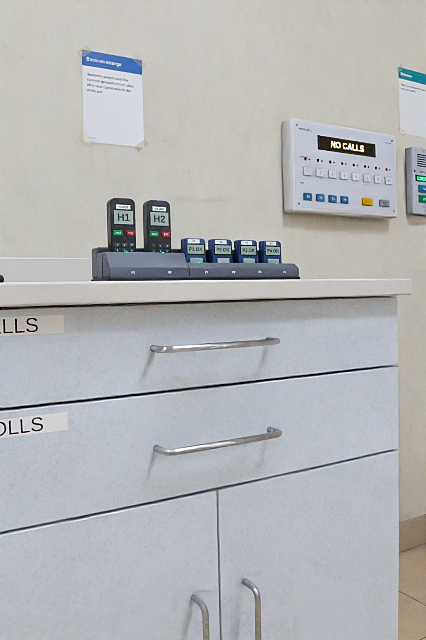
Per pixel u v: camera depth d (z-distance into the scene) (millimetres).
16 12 1237
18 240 1253
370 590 1074
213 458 898
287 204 1580
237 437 919
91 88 1323
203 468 890
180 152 1442
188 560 880
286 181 1580
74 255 1315
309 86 1639
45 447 769
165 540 860
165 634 863
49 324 768
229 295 876
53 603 778
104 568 813
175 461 866
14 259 1232
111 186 1355
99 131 1335
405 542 1865
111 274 995
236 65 1518
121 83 1359
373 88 1763
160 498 855
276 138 1586
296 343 973
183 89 1442
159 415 851
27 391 756
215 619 906
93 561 805
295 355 973
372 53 1759
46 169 1279
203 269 1084
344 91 1705
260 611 900
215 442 855
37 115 1266
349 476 1040
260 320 936
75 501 791
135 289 801
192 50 1452
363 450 1055
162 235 1079
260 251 1207
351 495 1043
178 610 873
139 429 836
